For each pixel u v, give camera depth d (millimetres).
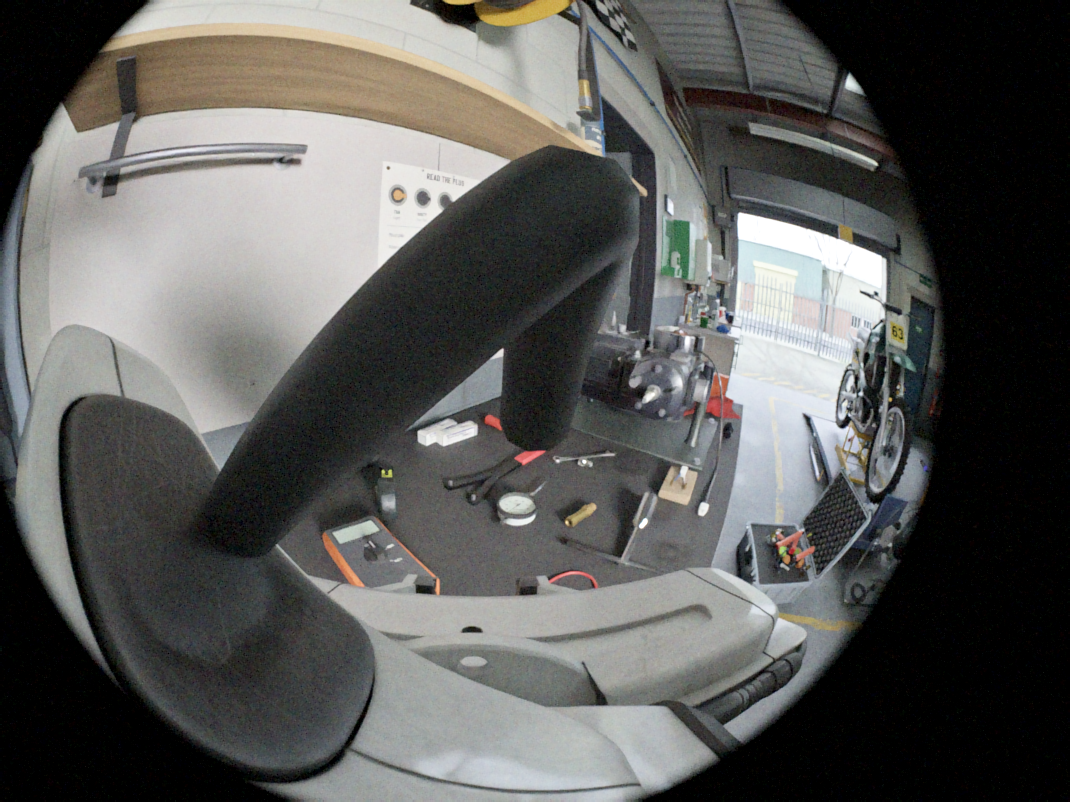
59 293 196
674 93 2239
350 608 90
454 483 576
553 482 591
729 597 67
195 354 405
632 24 1422
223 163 359
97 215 223
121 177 235
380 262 606
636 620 75
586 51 445
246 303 452
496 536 460
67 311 216
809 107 1465
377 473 600
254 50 214
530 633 79
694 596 79
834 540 667
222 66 219
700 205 3285
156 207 302
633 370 632
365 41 277
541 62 829
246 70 254
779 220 3137
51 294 182
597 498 539
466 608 99
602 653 60
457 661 53
